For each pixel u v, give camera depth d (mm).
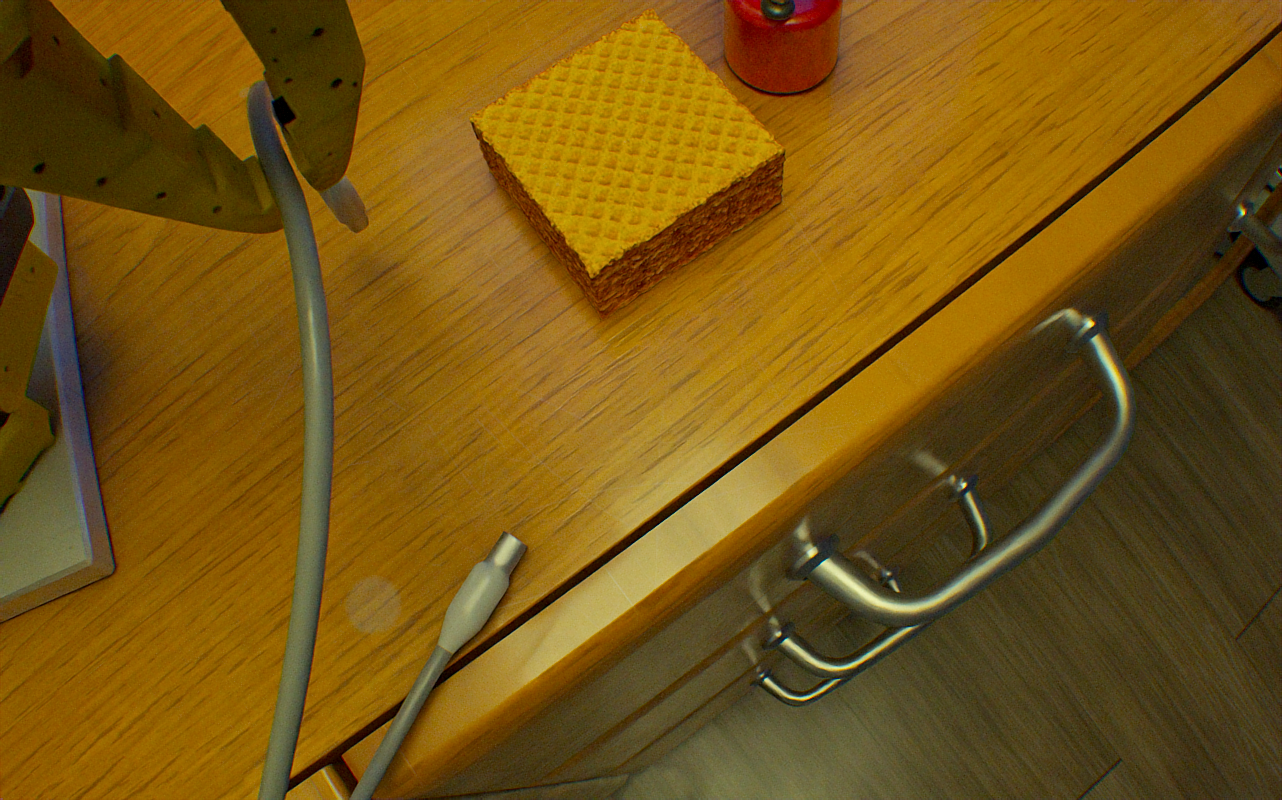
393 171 282
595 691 271
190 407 265
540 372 259
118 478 260
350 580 246
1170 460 1030
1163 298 518
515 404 257
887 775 961
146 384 268
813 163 271
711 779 976
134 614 248
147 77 305
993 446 475
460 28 296
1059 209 264
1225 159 274
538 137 251
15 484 244
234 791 232
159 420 265
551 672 237
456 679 238
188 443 262
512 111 254
